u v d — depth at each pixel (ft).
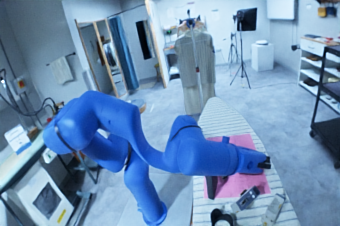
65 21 4.315
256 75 12.080
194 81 6.294
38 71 5.225
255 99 9.041
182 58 5.907
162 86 14.690
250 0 13.013
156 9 13.722
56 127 1.006
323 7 6.356
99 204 5.289
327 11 6.173
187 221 2.066
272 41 13.850
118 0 14.222
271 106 8.032
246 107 8.558
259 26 13.941
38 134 4.459
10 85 4.469
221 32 14.733
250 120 7.504
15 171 3.002
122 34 12.490
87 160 6.175
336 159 4.253
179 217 2.144
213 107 3.574
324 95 7.060
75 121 1.004
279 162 5.051
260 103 8.548
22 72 4.989
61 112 1.303
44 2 4.052
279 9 10.634
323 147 4.865
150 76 17.642
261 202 1.562
